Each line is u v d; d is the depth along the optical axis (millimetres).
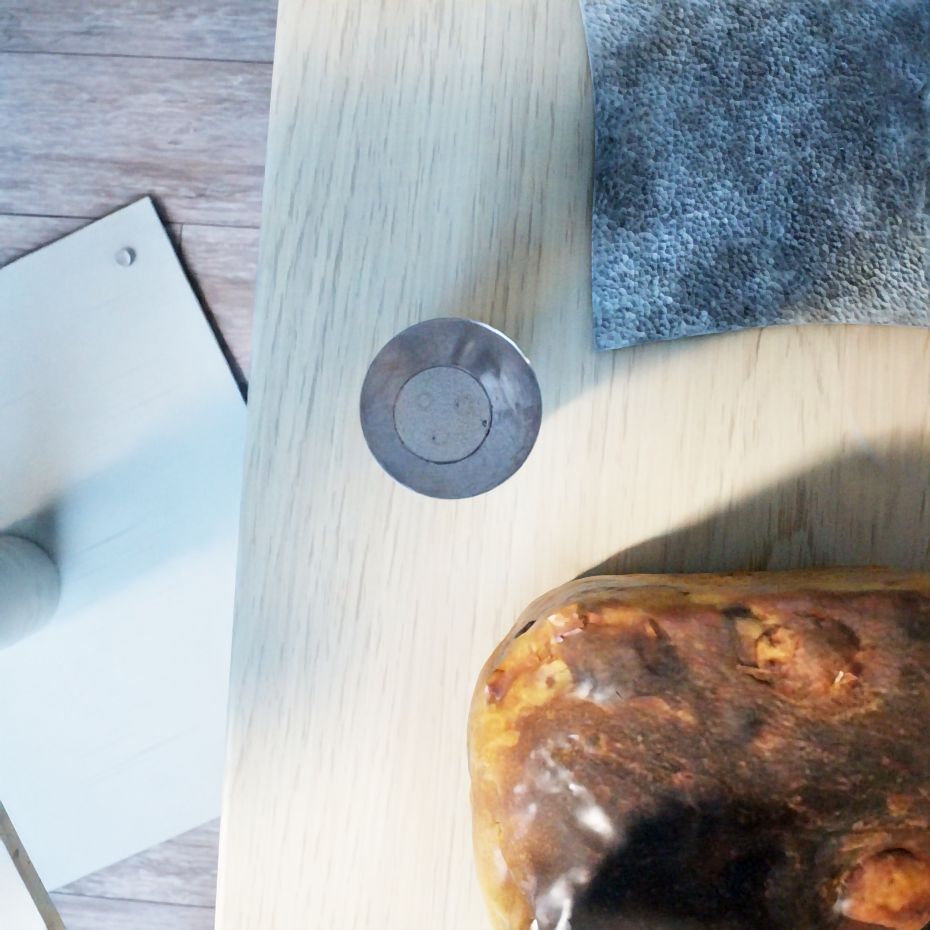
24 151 1335
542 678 330
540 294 407
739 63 407
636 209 404
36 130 1337
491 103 411
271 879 398
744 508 404
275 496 404
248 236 1330
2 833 379
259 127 1337
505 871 332
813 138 406
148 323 1312
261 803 399
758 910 303
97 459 1305
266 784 399
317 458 405
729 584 377
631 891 304
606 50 406
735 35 407
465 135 410
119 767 1288
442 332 339
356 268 408
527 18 412
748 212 404
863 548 403
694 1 407
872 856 304
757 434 405
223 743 1289
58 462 1304
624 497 404
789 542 403
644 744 311
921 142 406
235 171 1334
